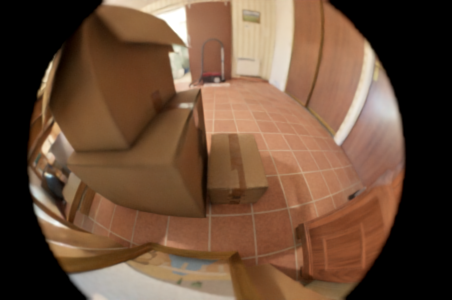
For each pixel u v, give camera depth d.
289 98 1.539
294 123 0.957
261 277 0.190
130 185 0.200
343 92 0.525
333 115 0.781
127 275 0.100
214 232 0.405
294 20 0.564
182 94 0.363
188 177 0.210
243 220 0.434
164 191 0.213
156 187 0.199
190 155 0.233
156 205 0.312
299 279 0.192
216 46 1.675
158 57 0.197
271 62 1.875
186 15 1.006
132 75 0.137
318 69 0.771
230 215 0.453
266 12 0.843
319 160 0.626
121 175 0.168
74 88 0.052
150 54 0.163
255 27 1.243
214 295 0.109
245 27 1.271
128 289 0.059
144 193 0.232
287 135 0.818
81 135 0.134
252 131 0.849
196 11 0.948
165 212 0.390
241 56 1.868
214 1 0.740
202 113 0.436
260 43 1.549
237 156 0.443
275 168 0.608
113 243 0.271
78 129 0.119
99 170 0.160
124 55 0.096
